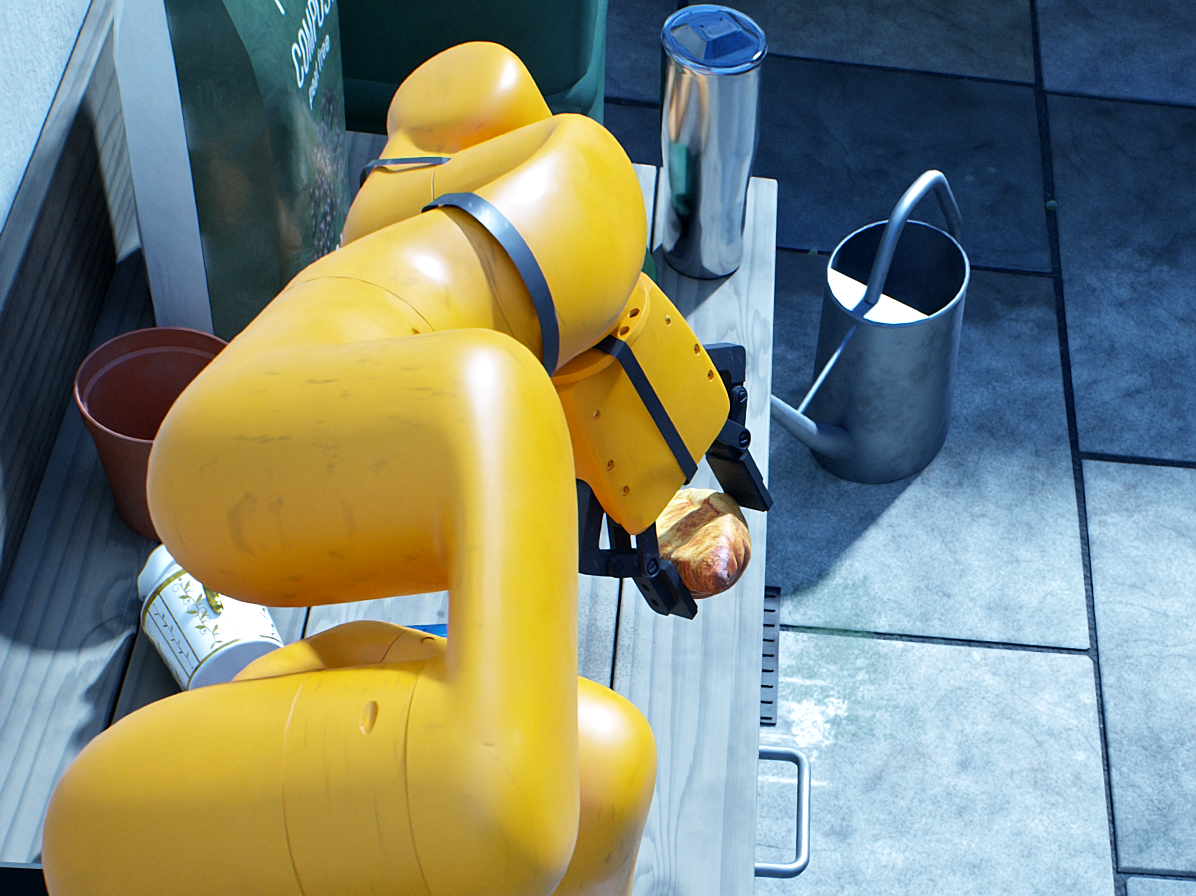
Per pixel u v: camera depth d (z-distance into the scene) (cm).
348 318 81.2
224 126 148.3
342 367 75.1
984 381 310.8
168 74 145.0
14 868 125.1
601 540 156.2
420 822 69.9
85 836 71.6
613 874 103.7
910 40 364.9
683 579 121.7
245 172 151.1
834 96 351.0
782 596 277.9
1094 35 373.0
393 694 71.3
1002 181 342.6
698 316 173.7
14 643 142.7
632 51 350.4
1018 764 265.0
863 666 272.0
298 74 151.4
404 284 85.6
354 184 178.1
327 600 77.7
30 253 146.9
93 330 162.6
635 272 98.2
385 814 70.0
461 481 72.9
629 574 119.4
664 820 140.6
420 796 69.8
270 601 77.6
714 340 172.1
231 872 71.0
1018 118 354.4
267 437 74.4
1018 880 253.4
